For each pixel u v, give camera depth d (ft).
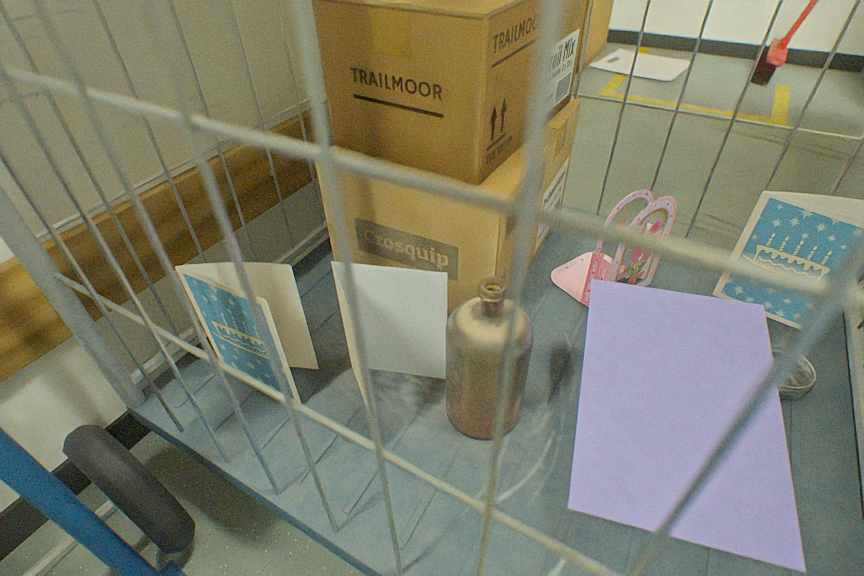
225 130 0.650
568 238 2.766
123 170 0.862
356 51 1.768
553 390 1.973
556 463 1.733
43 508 1.397
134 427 2.431
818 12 6.260
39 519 2.154
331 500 1.652
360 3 1.644
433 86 1.672
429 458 1.760
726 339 1.627
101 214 1.953
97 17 1.743
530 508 1.614
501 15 1.513
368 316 1.857
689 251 0.422
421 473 0.991
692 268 2.536
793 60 6.645
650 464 1.404
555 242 2.740
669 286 2.434
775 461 1.374
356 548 1.533
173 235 2.219
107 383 2.252
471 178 1.807
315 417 1.101
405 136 1.868
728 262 0.410
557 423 1.856
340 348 2.175
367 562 1.504
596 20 6.536
